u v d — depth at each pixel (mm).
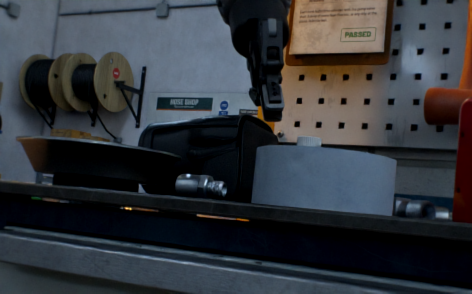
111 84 6231
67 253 469
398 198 614
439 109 934
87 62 6491
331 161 493
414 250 393
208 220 461
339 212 393
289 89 1134
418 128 1023
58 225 523
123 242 488
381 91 1058
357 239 410
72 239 503
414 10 1049
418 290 367
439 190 1019
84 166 577
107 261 452
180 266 425
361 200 495
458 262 381
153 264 434
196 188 513
